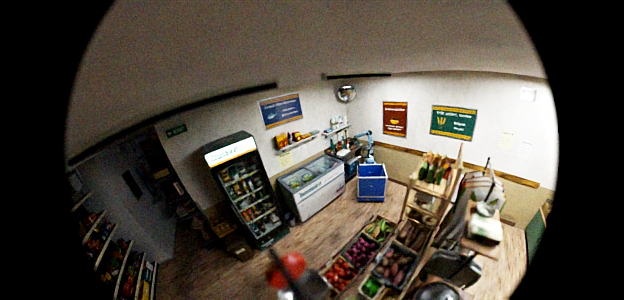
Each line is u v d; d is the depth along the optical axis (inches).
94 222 29.63
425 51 18.90
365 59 27.01
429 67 48.45
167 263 69.56
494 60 16.74
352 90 113.59
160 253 68.62
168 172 64.45
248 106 83.19
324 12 7.12
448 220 47.42
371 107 115.37
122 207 50.82
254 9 5.48
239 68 16.62
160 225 82.78
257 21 6.78
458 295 19.96
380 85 100.79
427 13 6.44
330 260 51.74
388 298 30.40
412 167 103.90
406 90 86.67
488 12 3.71
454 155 74.13
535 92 23.87
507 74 34.28
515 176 41.71
